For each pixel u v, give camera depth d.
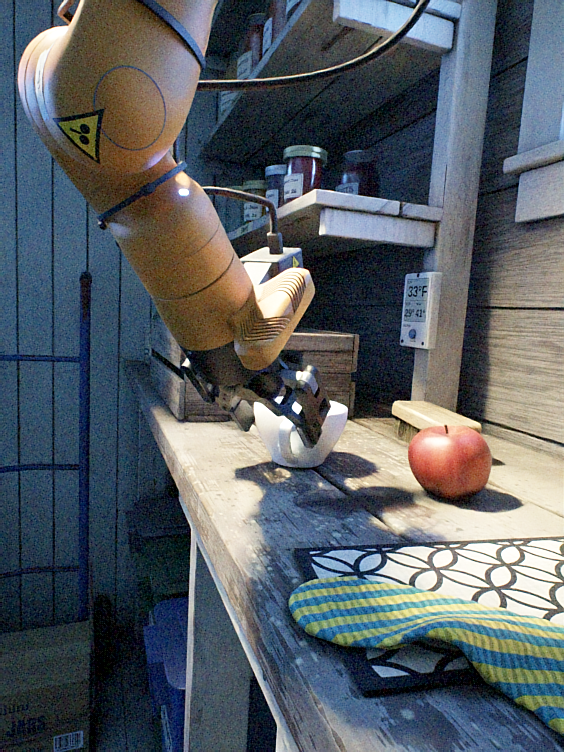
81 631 1.301
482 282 0.801
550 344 0.682
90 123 0.245
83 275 1.303
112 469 1.532
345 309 1.233
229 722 0.741
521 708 0.215
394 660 0.236
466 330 0.835
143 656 1.372
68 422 1.469
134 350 1.506
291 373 0.423
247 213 1.064
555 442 0.683
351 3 0.666
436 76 0.913
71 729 1.146
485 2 0.725
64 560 1.519
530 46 0.693
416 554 0.345
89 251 1.425
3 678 1.127
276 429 0.510
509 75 0.752
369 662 0.234
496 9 0.734
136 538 1.396
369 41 0.789
